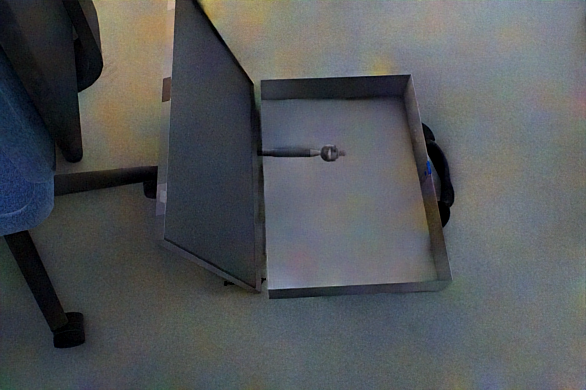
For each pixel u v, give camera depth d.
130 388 0.870
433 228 0.975
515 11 1.266
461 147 1.093
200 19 0.877
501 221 1.021
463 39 1.223
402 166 1.069
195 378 0.880
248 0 1.260
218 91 0.891
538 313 0.943
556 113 1.137
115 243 0.981
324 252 0.982
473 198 1.041
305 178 1.051
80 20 0.567
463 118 1.125
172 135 0.698
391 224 1.011
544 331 0.929
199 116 0.795
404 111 1.129
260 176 1.051
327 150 1.002
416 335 0.920
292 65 1.177
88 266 0.961
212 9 1.245
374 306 0.941
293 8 1.253
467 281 0.966
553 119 1.130
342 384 0.882
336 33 1.222
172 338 0.908
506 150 1.092
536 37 1.231
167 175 0.664
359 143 1.090
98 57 0.624
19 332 0.905
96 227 0.995
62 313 0.849
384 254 0.984
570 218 1.027
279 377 0.884
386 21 1.242
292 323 0.924
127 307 0.929
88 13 0.589
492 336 0.923
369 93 1.134
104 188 0.956
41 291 0.848
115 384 0.872
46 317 0.840
